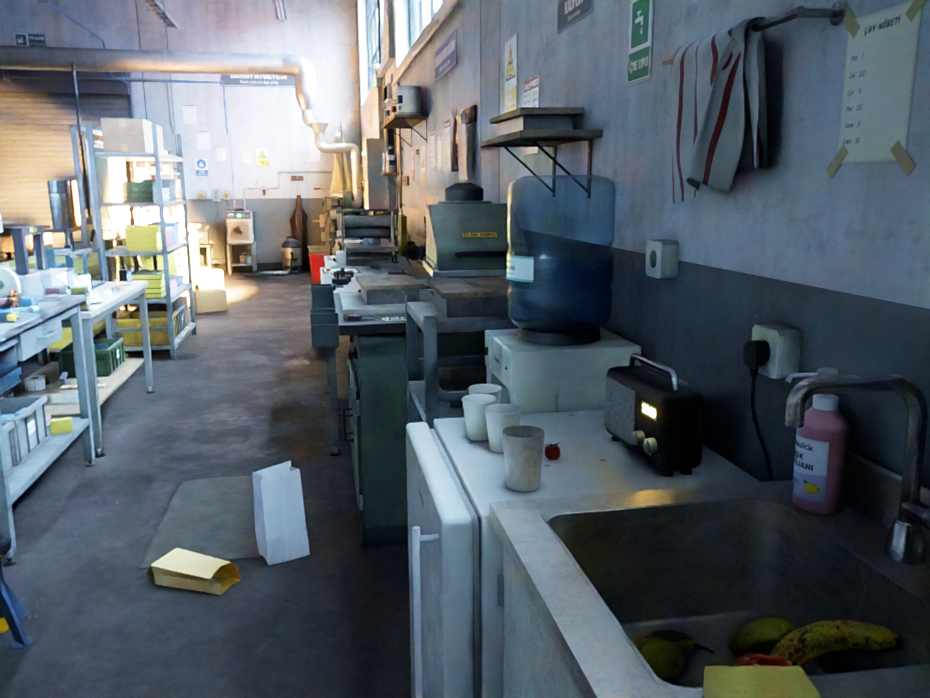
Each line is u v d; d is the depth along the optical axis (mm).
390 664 2340
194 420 4810
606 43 2194
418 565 1328
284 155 13132
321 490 3677
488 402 1630
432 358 2303
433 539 1325
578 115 2445
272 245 13366
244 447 4299
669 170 1837
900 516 1058
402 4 7338
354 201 12031
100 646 2458
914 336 1109
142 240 6332
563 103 2586
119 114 12587
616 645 867
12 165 12447
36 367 6290
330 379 4075
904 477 1048
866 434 1213
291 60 11435
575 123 2476
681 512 1248
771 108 1425
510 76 3240
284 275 12719
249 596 2736
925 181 1079
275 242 13366
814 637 1035
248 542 3144
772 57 1417
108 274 8544
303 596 2731
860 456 1219
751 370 1403
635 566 1252
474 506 1349
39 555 3070
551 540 1121
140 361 5335
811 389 989
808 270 1336
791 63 1362
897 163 1128
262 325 8107
